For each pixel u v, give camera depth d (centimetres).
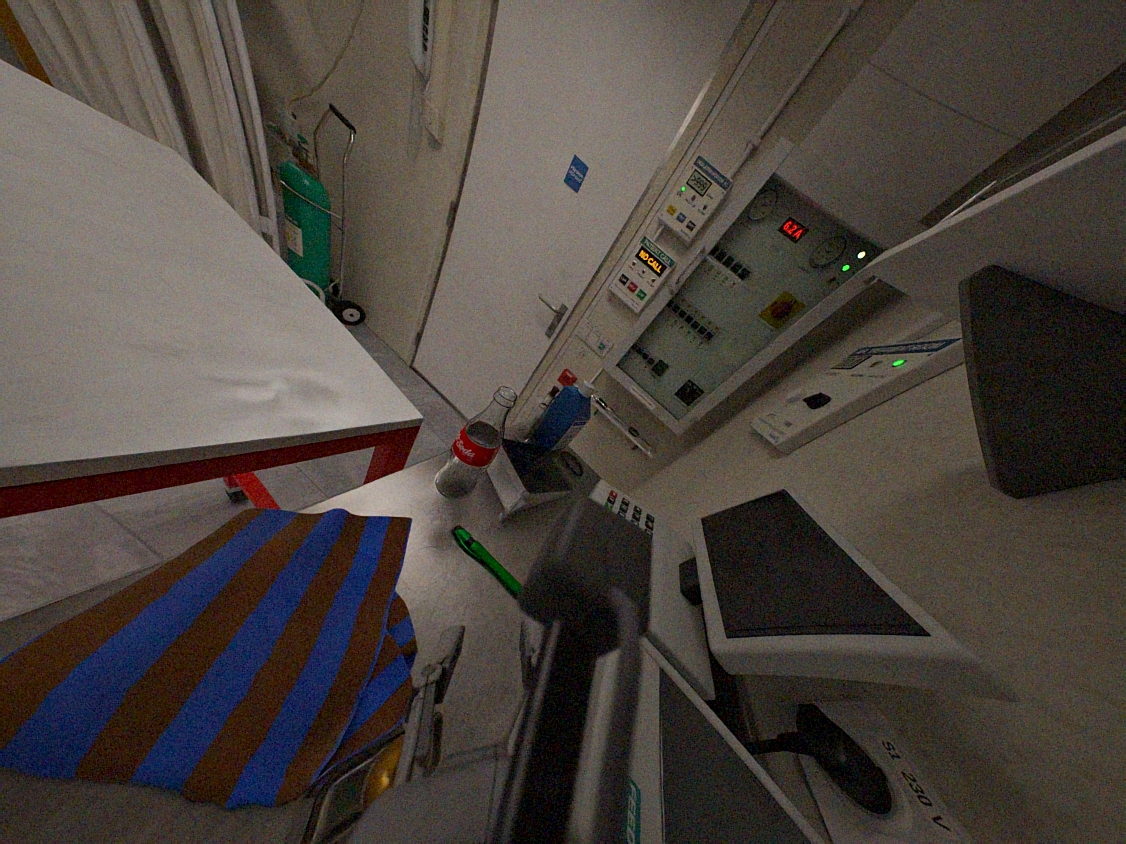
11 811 13.7
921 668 20.5
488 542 31.0
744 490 62.2
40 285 23.0
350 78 136.9
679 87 90.9
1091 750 21.0
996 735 22.6
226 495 88.2
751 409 96.7
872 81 73.3
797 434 58.3
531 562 32.7
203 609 16.3
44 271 23.8
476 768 7.7
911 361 50.6
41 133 33.3
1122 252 22.6
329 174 160.0
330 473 107.8
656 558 40.8
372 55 129.3
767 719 30.4
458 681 21.5
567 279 122.2
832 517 41.0
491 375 158.9
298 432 24.2
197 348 25.0
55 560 70.1
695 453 107.2
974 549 29.3
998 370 28.0
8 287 22.1
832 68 80.2
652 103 94.2
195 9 98.0
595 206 108.8
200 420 21.3
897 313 74.7
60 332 21.5
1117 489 27.9
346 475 110.6
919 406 46.1
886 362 55.2
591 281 118.0
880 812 22.5
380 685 18.9
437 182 134.3
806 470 52.2
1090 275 24.3
